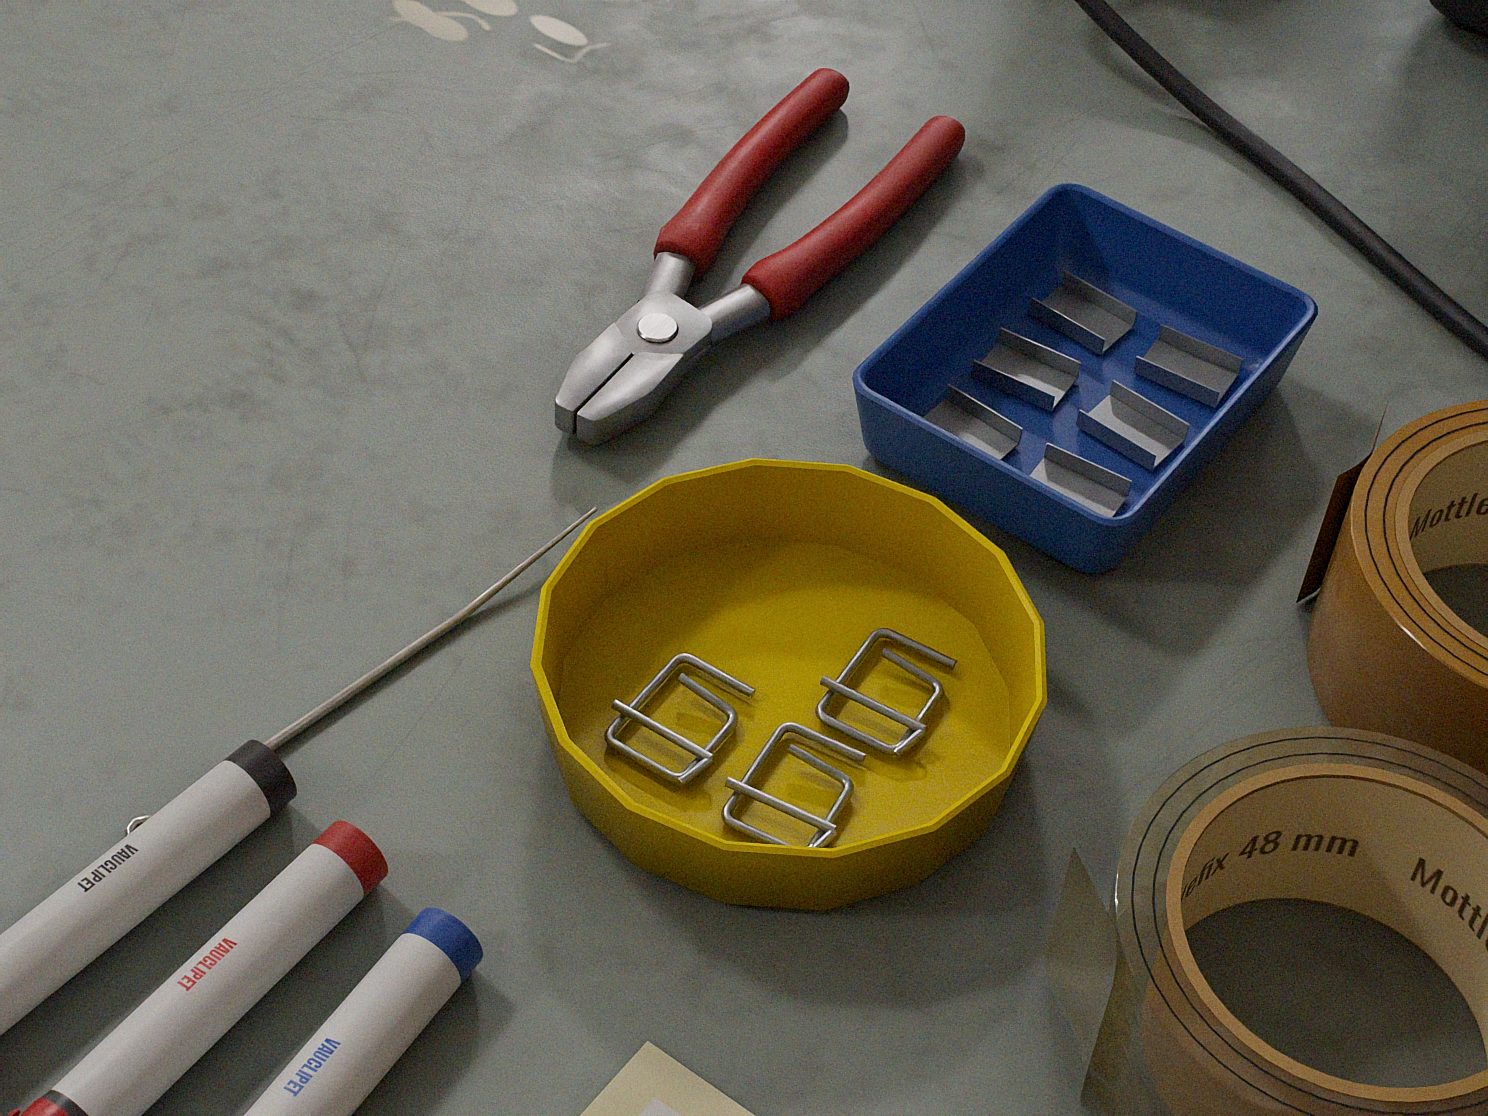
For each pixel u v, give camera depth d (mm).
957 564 596
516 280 685
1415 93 762
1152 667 599
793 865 526
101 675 583
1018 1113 514
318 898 525
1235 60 770
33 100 730
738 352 669
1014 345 666
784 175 721
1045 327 677
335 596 603
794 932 542
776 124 716
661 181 717
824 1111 512
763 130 714
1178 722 587
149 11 763
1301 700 594
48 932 514
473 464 636
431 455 637
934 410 650
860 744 575
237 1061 515
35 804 557
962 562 595
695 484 598
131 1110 494
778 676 588
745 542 617
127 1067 494
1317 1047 528
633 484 633
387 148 722
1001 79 758
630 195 712
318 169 714
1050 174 727
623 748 567
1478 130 751
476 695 584
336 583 606
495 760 571
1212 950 544
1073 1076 521
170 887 532
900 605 605
